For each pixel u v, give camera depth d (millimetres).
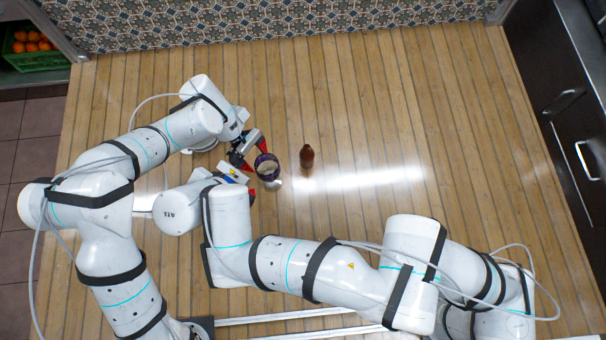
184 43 1586
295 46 1597
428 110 1477
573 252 1271
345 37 1611
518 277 810
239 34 1569
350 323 1197
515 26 1839
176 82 1537
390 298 560
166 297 1232
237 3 1413
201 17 1460
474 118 1462
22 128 2357
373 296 579
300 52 1585
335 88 1518
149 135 881
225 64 1567
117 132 1456
